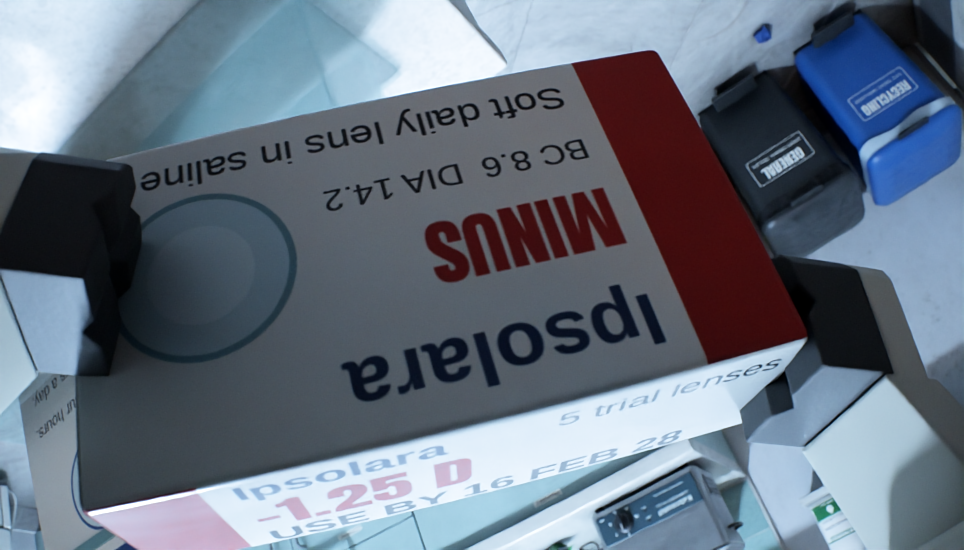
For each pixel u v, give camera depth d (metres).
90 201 0.074
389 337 0.084
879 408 0.084
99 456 0.077
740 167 2.088
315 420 0.079
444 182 0.094
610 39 1.864
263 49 0.306
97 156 0.319
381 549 2.026
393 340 0.084
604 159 0.096
